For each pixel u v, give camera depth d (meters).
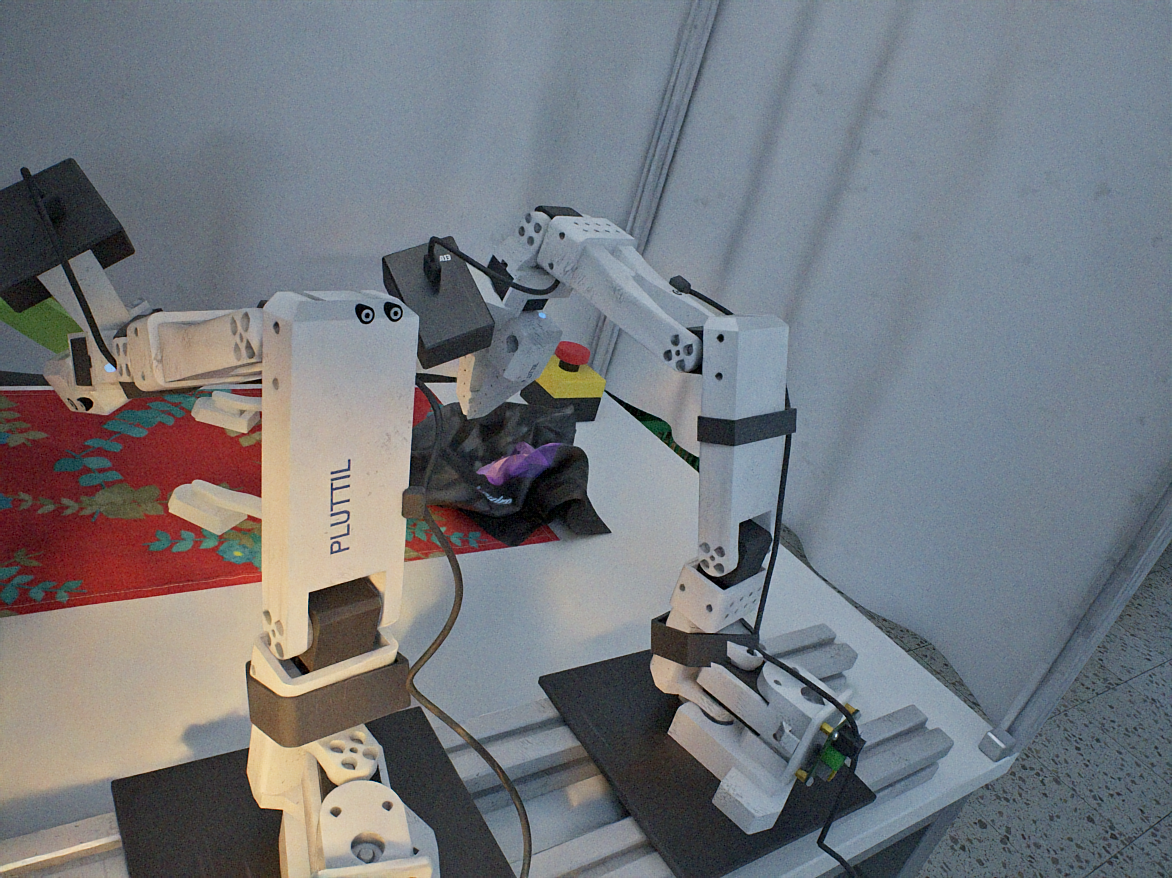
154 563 0.602
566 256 0.518
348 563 0.342
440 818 0.434
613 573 0.752
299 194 0.826
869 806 0.579
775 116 0.892
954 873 1.551
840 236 0.819
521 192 0.941
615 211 1.033
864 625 0.791
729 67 0.933
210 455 0.737
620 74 0.951
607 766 0.495
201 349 0.348
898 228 0.784
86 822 0.386
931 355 0.744
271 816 0.408
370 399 0.326
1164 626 2.679
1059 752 1.957
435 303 0.511
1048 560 0.682
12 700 0.476
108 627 0.541
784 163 0.873
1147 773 1.978
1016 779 1.831
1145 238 0.629
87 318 0.406
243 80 0.739
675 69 0.945
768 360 0.475
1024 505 0.713
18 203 0.418
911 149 0.764
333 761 0.355
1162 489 0.581
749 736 0.501
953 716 0.706
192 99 0.719
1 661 0.496
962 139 0.729
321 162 0.817
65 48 0.666
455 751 0.490
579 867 0.440
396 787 0.443
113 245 0.438
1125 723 2.137
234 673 0.538
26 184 0.383
